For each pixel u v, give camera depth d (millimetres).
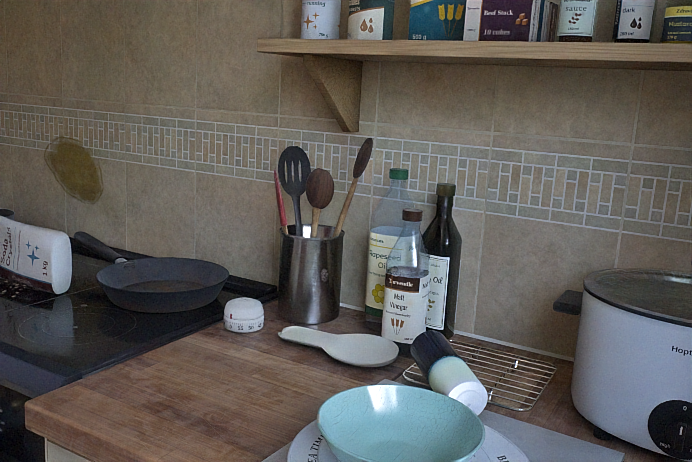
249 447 784
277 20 1299
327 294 1202
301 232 1264
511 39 922
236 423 838
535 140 1081
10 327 1098
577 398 884
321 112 1278
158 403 879
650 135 995
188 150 1466
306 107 1294
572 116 1047
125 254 1541
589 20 888
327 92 1133
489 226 1142
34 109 1711
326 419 734
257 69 1339
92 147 1622
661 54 794
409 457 729
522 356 1064
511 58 886
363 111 1232
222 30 1369
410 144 1194
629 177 1019
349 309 1296
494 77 1100
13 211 1663
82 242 1426
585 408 865
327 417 738
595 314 845
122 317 1171
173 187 1504
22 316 1150
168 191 1513
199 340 1100
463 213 1162
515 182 1108
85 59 1588
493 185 1128
